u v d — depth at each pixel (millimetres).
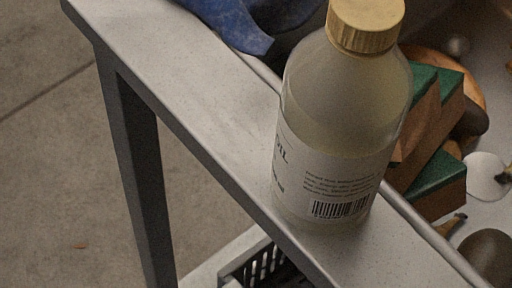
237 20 572
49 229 1441
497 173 777
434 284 478
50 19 1707
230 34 571
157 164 808
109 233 1442
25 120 1565
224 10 569
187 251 1430
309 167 421
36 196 1476
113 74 643
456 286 477
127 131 718
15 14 1713
